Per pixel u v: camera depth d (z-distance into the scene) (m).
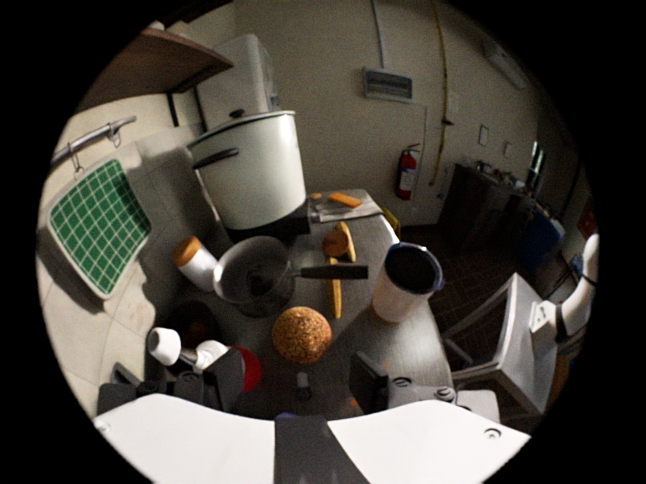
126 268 0.138
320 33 0.363
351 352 0.218
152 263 0.242
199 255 0.270
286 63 0.556
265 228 0.361
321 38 0.401
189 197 0.384
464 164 0.962
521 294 0.226
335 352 0.221
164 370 0.174
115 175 0.095
